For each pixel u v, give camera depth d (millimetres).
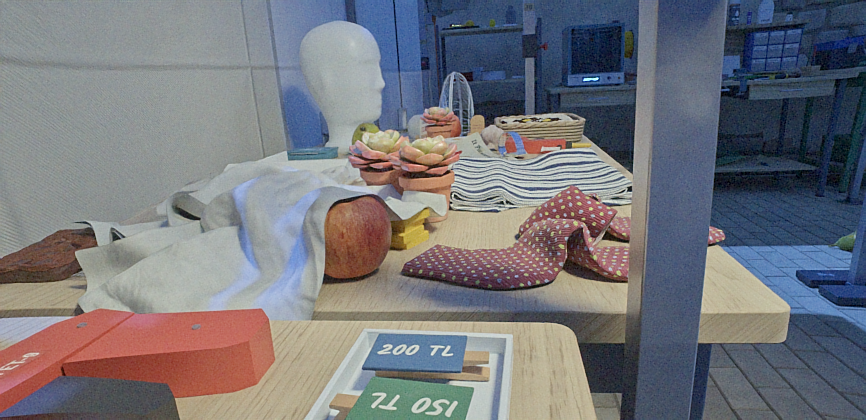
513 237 479
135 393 179
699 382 376
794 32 3351
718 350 1581
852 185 3027
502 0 3819
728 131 3861
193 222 466
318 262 359
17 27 592
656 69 231
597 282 367
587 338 329
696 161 240
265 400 203
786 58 3400
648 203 250
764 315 309
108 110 703
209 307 361
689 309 262
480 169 712
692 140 238
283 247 410
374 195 406
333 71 1057
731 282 353
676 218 249
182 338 212
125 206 733
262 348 221
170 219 450
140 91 767
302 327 263
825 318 1731
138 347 206
